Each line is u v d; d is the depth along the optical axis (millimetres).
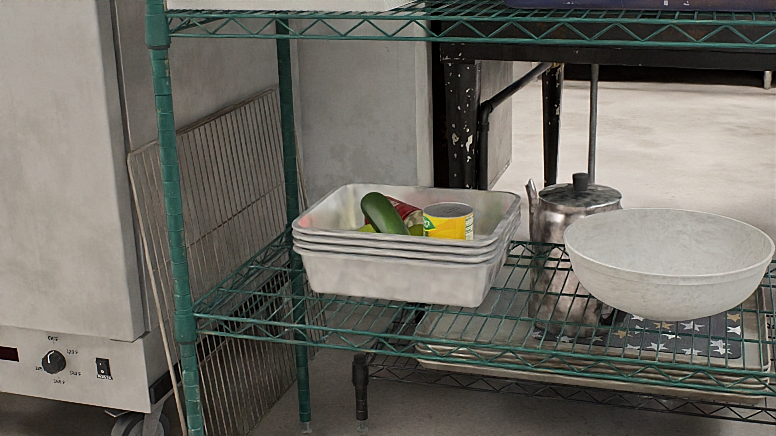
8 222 1766
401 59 2407
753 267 1370
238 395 2235
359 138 2500
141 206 1756
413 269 1515
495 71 3105
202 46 1928
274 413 2153
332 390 2246
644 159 4041
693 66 2242
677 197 3545
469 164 2523
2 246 1786
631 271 1368
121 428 1894
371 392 2233
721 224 1579
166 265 1790
